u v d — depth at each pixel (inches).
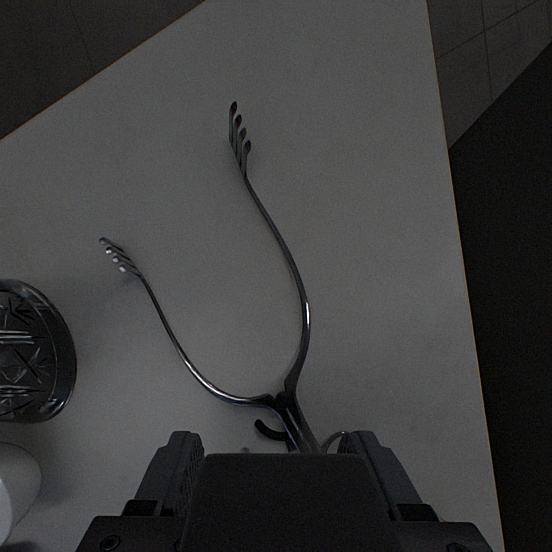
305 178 6.95
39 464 8.99
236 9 6.24
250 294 7.61
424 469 8.64
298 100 6.59
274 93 6.57
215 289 7.61
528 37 32.25
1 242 7.50
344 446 4.96
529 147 12.87
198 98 6.64
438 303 7.52
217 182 7.03
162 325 7.87
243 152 6.29
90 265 7.56
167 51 6.45
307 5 6.19
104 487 9.12
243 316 7.75
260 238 7.29
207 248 7.38
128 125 6.80
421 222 7.09
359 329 7.74
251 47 6.39
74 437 8.74
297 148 6.81
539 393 16.06
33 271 7.64
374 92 6.51
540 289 14.29
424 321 7.64
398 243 7.22
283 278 7.50
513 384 17.52
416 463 8.60
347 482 2.03
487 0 31.62
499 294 16.55
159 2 32.51
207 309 7.74
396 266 7.35
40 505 9.34
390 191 6.96
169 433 8.62
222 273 7.51
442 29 32.32
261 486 2.03
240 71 6.49
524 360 16.32
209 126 6.76
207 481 2.10
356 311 7.63
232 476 2.12
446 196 6.95
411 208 7.03
